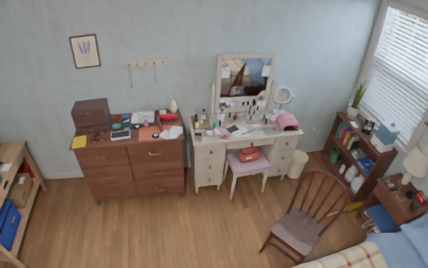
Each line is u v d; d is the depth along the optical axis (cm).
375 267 136.2
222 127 235.3
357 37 228.2
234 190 269.2
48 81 196.9
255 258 204.3
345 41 229.1
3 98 193.9
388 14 203.0
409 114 199.0
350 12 209.2
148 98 230.1
